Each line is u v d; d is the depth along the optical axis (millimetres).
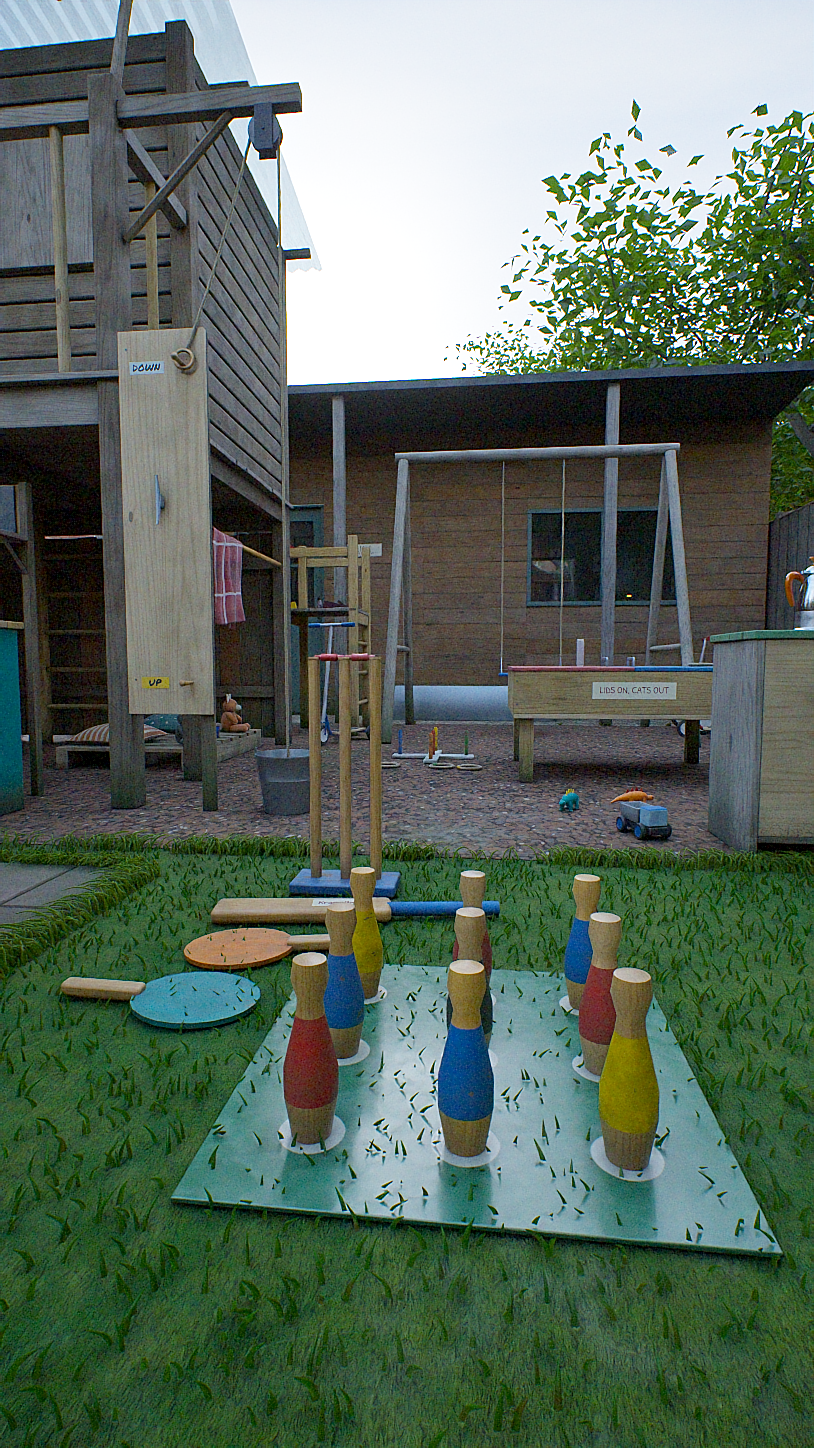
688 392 5938
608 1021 884
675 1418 501
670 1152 759
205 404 2405
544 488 6740
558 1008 1075
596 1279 603
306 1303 592
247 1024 1036
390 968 1215
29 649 2782
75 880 1724
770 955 1269
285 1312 583
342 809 1643
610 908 1533
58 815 2469
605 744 4594
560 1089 871
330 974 933
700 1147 766
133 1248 647
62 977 1204
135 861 1837
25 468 3446
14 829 2262
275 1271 623
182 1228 670
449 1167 736
